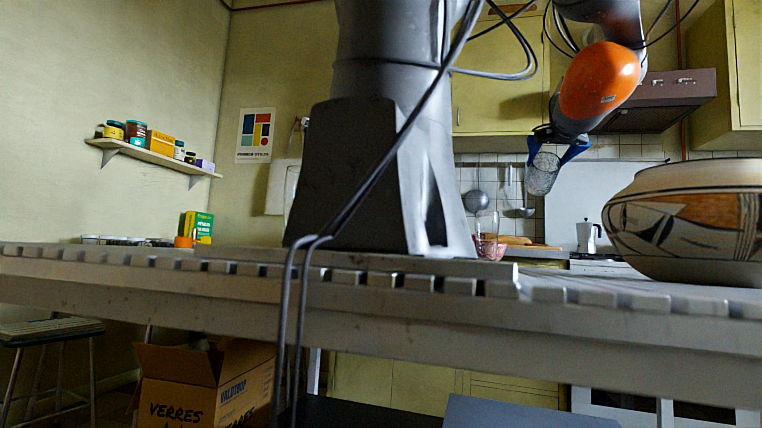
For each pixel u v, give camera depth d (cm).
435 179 39.5
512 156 213.4
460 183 218.8
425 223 38.7
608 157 200.7
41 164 160.3
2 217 147.6
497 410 88.3
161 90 220.4
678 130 194.5
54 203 165.8
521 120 183.6
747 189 44.6
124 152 193.7
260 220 249.3
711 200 45.8
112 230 193.0
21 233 154.0
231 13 279.5
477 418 83.2
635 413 132.3
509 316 26.2
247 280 32.3
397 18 39.2
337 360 164.0
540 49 186.0
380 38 39.6
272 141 255.2
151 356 120.8
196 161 239.5
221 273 33.2
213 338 246.1
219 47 268.8
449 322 27.2
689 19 200.4
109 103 189.3
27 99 154.6
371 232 32.7
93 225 183.2
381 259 30.5
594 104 71.5
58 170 167.0
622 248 57.8
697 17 199.5
